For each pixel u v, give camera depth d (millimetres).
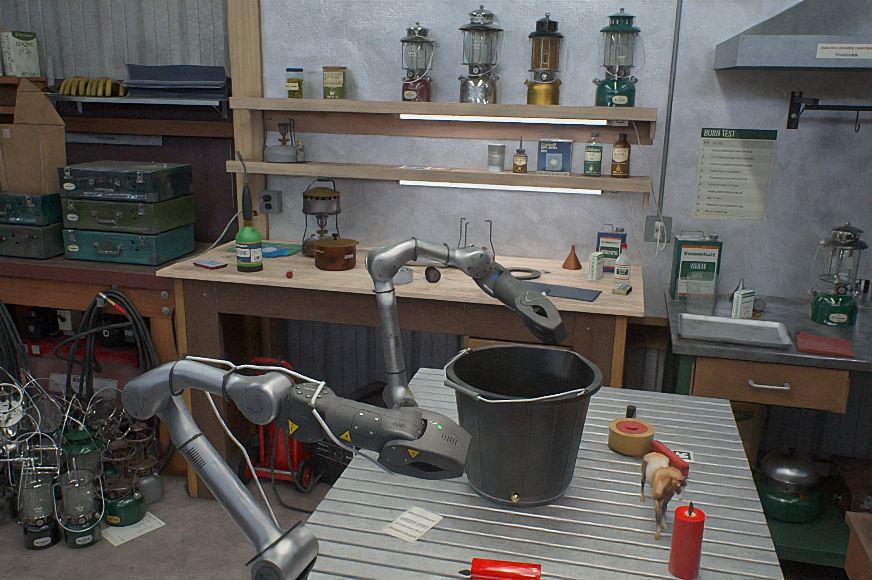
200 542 2984
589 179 3045
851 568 1555
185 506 3230
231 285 3002
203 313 3061
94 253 3383
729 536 1546
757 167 3063
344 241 3092
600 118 2978
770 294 3175
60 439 3015
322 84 3396
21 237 3406
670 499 1544
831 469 3045
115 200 3295
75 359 3650
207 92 3493
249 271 3016
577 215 3279
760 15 2927
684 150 3113
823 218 3055
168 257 3410
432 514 1602
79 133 3830
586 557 1469
